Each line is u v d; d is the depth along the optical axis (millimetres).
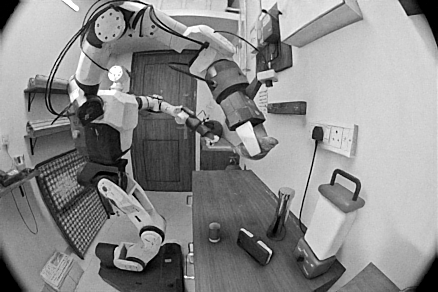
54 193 679
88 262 717
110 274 608
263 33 625
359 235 234
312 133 419
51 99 697
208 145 1478
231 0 1413
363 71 240
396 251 102
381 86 195
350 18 201
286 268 299
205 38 278
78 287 428
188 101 2050
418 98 98
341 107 341
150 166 2146
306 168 509
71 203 855
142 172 2144
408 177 131
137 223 651
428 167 79
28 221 350
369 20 157
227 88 293
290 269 293
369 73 222
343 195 234
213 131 1831
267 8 676
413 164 121
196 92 2022
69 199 843
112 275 607
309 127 457
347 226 213
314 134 410
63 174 838
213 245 405
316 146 411
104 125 471
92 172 544
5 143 237
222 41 297
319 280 229
